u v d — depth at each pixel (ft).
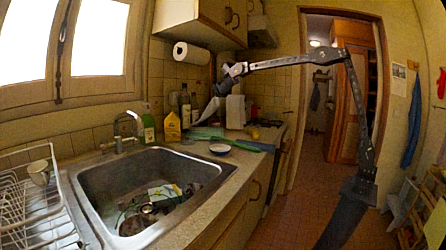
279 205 4.793
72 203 0.835
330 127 8.101
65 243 0.464
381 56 2.881
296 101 4.638
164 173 2.279
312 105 13.462
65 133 1.468
